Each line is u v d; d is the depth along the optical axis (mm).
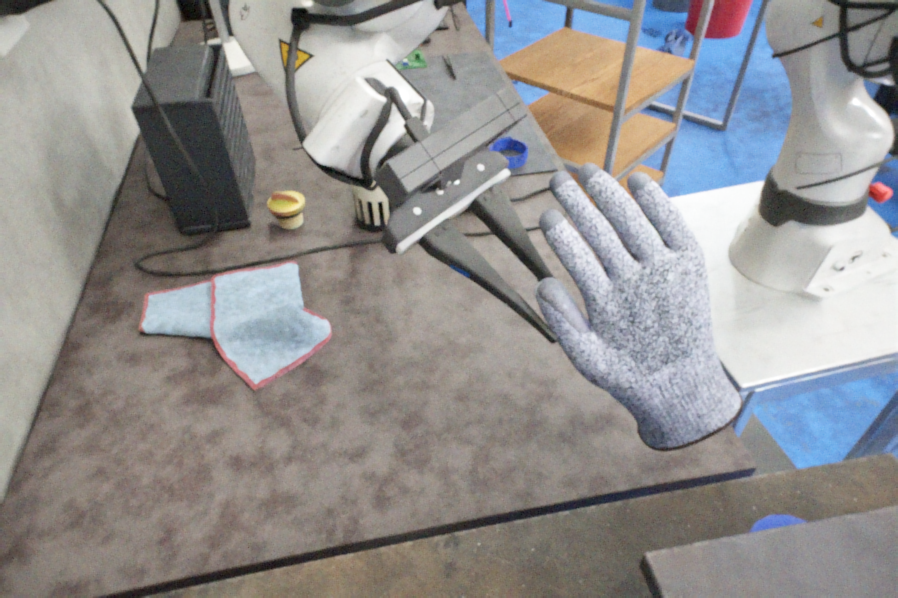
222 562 528
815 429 1504
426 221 460
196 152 785
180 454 607
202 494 575
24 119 732
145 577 521
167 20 1426
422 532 547
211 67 849
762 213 846
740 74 2425
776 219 827
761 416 1534
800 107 748
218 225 864
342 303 761
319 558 542
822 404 1558
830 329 812
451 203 471
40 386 678
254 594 420
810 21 690
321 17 444
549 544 440
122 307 764
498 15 3677
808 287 851
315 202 925
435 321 734
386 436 616
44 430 632
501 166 496
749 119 2656
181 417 639
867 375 812
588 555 434
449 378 669
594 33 3429
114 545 542
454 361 687
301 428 625
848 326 815
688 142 2529
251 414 640
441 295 767
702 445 601
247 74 1273
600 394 649
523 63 1988
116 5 1105
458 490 571
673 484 576
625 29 3458
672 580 180
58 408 652
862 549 186
